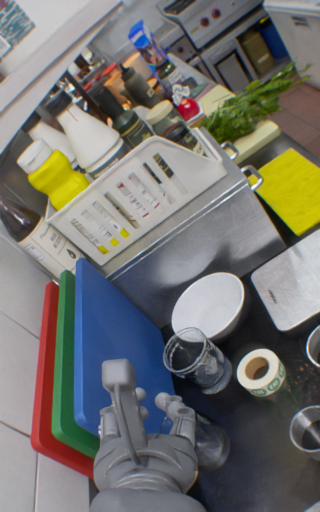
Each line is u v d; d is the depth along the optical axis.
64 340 0.597
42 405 0.536
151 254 0.754
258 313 0.732
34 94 0.699
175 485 0.189
